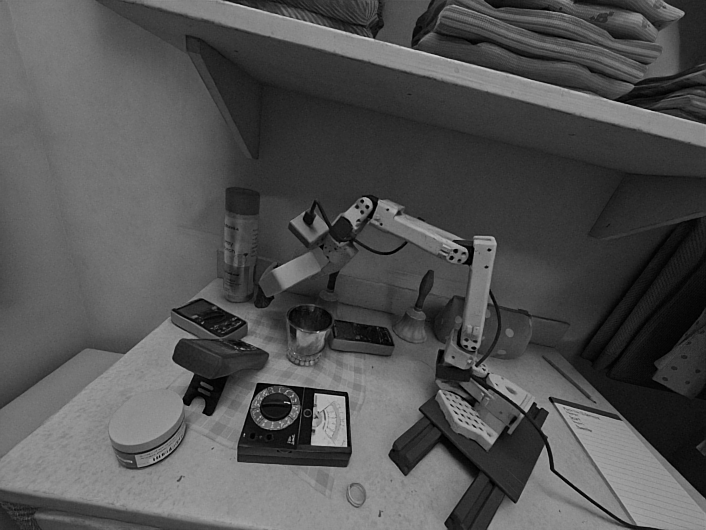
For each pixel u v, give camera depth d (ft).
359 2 0.846
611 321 2.025
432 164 1.739
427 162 1.736
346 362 1.560
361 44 0.804
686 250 1.658
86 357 2.232
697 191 1.327
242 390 1.248
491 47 0.876
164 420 0.913
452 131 1.656
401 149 1.711
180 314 1.496
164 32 1.007
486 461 1.062
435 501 1.000
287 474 0.976
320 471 1.006
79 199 1.952
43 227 1.910
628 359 2.013
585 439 1.398
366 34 0.920
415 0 1.411
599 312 2.134
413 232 1.073
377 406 1.330
